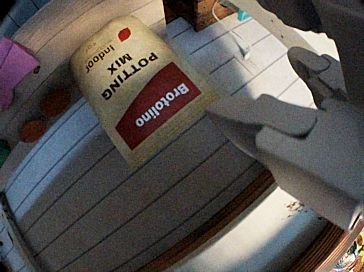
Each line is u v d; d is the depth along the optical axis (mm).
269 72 743
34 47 339
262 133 56
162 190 664
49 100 523
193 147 690
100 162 683
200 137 696
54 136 704
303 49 120
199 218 645
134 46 440
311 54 109
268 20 223
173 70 443
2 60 271
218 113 79
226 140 693
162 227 640
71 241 624
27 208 644
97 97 440
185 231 637
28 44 315
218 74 741
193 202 655
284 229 160
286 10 67
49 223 635
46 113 546
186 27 789
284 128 52
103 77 431
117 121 438
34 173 675
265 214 164
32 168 679
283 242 158
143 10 510
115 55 427
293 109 54
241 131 69
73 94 604
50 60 416
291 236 159
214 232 456
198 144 691
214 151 686
